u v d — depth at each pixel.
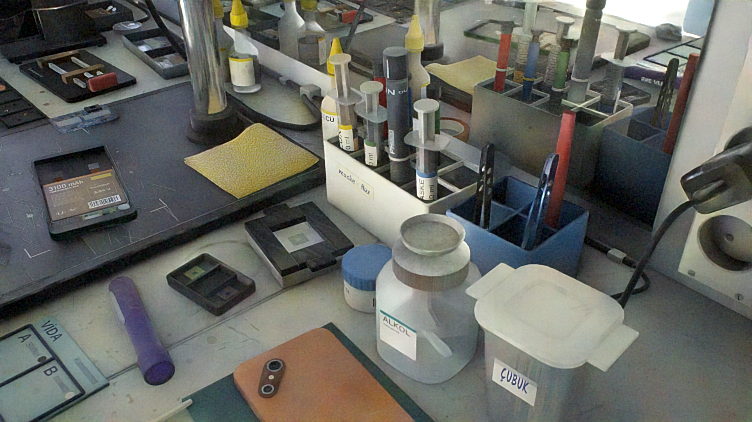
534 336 0.356
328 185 0.614
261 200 0.604
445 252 0.403
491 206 0.501
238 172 0.633
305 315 0.499
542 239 0.477
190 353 0.469
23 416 0.423
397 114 0.506
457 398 0.433
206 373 0.453
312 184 0.636
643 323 0.489
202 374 0.453
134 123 0.733
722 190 0.367
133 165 0.656
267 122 0.761
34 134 0.713
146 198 0.606
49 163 0.655
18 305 0.498
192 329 0.489
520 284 0.391
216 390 0.437
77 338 0.483
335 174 0.596
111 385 0.446
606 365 0.341
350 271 0.487
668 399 0.431
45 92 0.843
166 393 0.440
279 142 0.672
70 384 0.444
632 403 0.429
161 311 0.505
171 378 0.450
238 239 0.580
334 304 0.509
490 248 0.467
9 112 0.781
